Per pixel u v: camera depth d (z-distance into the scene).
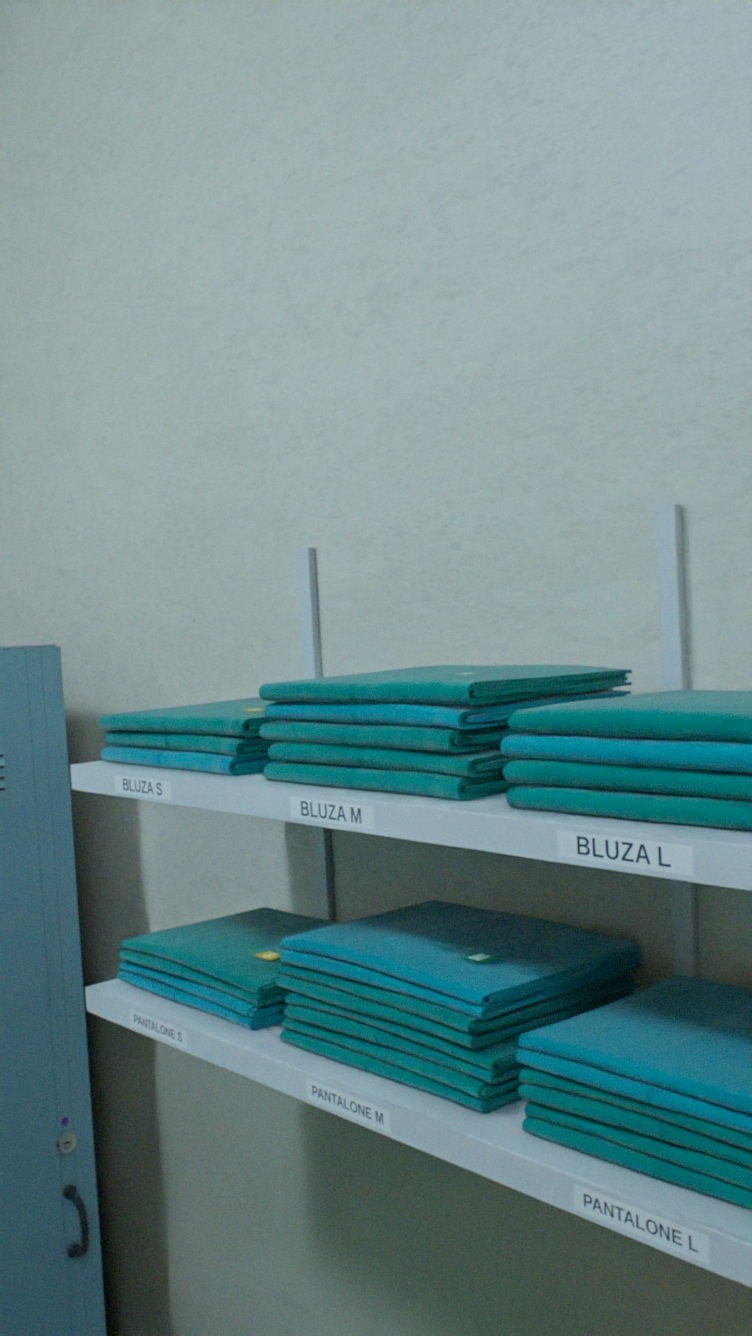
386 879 1.578
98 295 1.997
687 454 1.203
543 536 1.345
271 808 1.230
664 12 1.186
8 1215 1.846
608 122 1.242
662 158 1.199
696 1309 1.268
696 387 1.190
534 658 1.367
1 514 2.314
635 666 1.267
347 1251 1.695
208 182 1.753
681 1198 0.925
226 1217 1.915
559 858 0.956
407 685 1.127
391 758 1.147
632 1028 1.054
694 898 1.226
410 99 1.445
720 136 1.151
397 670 1.357
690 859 0.867
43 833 1.879
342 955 1.231
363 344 1.537
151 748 1.486
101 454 2.027
